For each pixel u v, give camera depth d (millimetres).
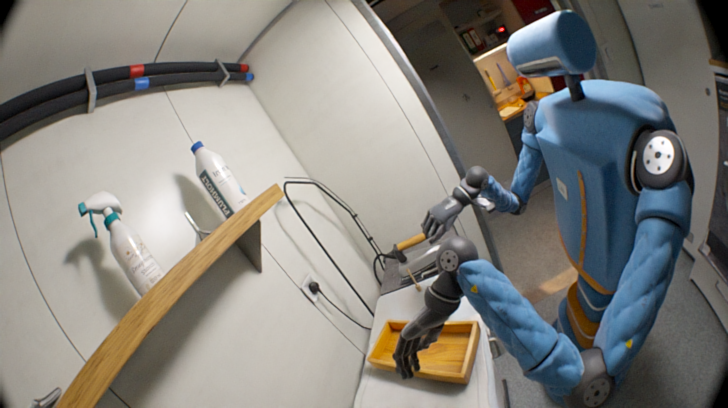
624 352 105
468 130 1838
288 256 777
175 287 262
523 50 304
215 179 486
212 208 580
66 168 201
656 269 99
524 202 682
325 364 682
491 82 1948
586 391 125
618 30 344
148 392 231
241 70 862
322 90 908
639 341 94
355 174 1057
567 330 580
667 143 88
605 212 263
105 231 281
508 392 840
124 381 198
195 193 543
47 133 140
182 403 279
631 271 142
